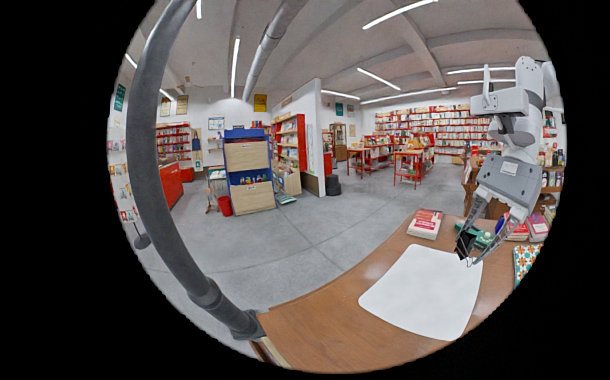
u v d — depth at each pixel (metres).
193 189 2.538
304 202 2.749
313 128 3.017
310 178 3.240
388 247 0.433
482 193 0.131
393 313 0.144
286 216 2.147
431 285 0.195
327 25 1.926
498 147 2.096
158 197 0.178
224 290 0.473
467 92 4.067
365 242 1.478
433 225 0.459
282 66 3.580
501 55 1.383
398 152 3.285
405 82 4.602
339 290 0.256
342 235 1.666
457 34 1.612
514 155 0.081
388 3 1.181
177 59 1.451
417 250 0.371
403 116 6.514
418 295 0.178
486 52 1.683
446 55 2.626
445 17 1.341
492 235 0.222
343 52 3.246
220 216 1.741
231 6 0.915
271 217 2.060
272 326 0.098
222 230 1.391
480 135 3.688
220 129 4.087
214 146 3.948
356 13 1.568
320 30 2.087
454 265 0.227
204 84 3.363
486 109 0.098
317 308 0.187
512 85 2.130
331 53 3.281
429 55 2.353
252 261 1.006
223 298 0.230
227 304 0.218
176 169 1.904
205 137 3.693
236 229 1.524
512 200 0.069
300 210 2.397
